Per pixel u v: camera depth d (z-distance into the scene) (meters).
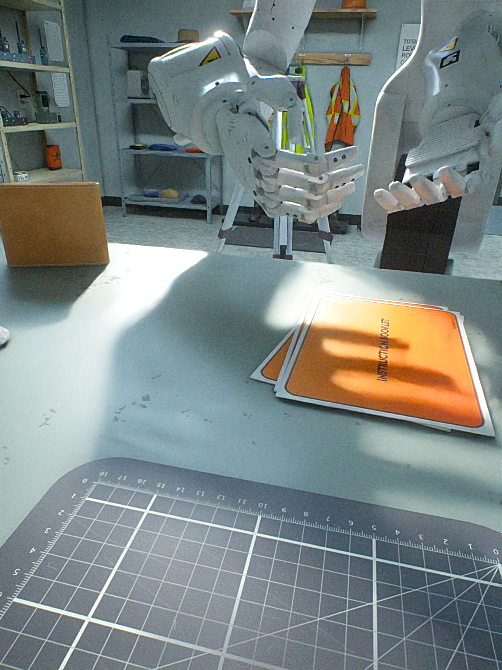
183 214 4.727
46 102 3.492
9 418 0.270
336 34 3.871
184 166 4.637
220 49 0.489
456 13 0.632
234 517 0.207
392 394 0.297
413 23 3.723
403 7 3.692
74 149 4.337
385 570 0.186
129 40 3.932
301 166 0.392
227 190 4.646
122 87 4.439
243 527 0.202
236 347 0.354
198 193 4.726
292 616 0.168
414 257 0.792
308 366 0.325
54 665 0.151
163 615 0.167
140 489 0.220
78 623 0.164
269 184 0.425
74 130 4.301
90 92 4.471
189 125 0.472
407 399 0.292
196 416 0.276
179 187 4.743
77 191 0.477
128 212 4.740
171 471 0.231
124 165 4.771
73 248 0.502
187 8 4.030
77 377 0.310
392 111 0.711
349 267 0.532
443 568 0.187
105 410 0.279
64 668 0.151
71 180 4.352
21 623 0.163
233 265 0.527
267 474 0.235
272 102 0.406
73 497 0.215
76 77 4.231
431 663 0.155
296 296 0.449
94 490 0.219
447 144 0.439
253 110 0.428
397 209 0.421
